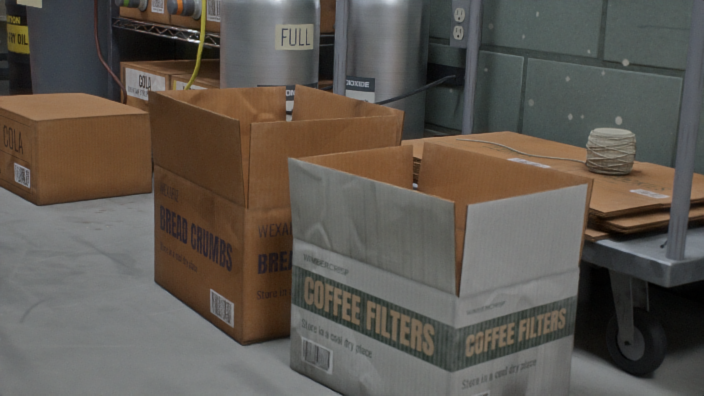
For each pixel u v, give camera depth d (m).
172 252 1.859
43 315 1.754
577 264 1.438
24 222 2.322
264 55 2.131
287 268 1.661
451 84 2.446
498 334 1.358
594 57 2.100
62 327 1.703
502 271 1.337
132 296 1.864
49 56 3.095
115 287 1.909
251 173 1.591
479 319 1.327
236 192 1.614
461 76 2.401
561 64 2.170
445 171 1.623
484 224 1.292
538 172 1.492
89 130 2.503
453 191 1.611
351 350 1.455
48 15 3.063
